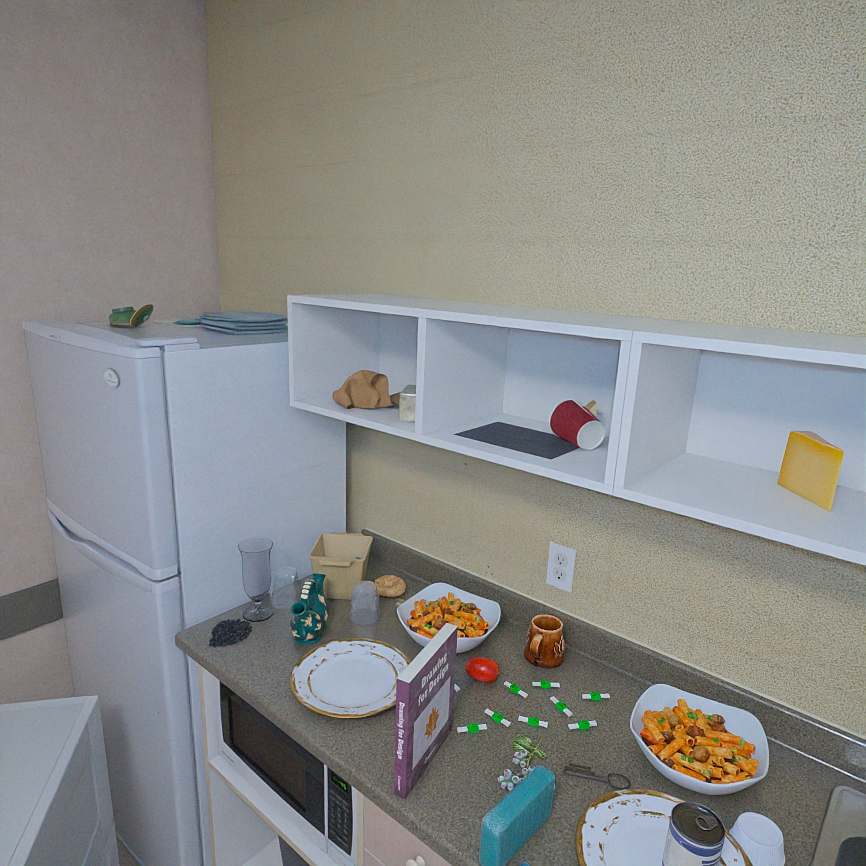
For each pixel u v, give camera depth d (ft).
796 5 3.369
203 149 6.902
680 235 3.965
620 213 4.183
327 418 5.850
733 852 3.224
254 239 6.792
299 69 5.876
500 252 4.835
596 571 4.803
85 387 4.854
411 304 4.473
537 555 5.134
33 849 3.761
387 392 4.934
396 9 5.045
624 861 3.199
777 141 3.539
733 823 3.472
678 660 4.484
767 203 3.626
